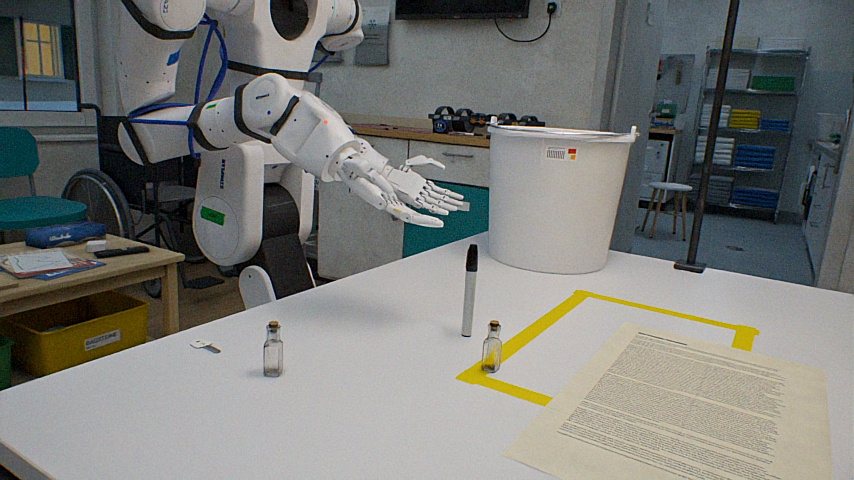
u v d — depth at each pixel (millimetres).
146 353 741
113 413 603
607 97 2749
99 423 584
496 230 1273
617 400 696
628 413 668
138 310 2062
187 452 547
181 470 521
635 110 3267
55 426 574
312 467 536
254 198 1133
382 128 2813
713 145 1259
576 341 868
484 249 1384
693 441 619
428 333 862
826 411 703
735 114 6368
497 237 1272
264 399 649
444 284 1099
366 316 914
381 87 3285
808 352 883
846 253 2334
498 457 570
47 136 3241
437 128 2729
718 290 1173
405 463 551
